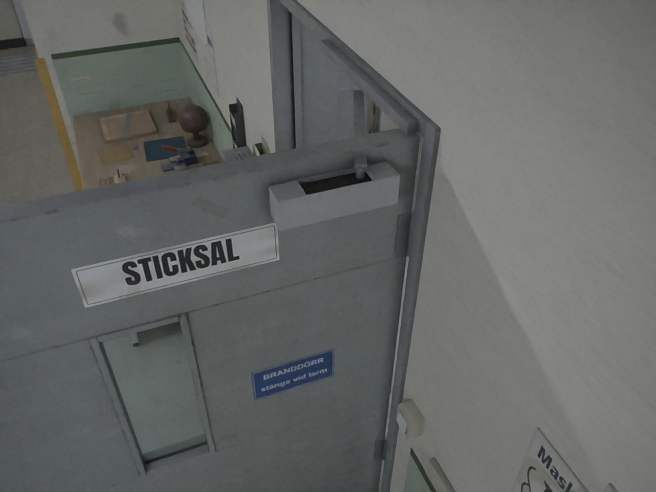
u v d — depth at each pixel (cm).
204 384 128.5
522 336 95.2
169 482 145.8
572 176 75.9
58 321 104.1
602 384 80.0
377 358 146.1
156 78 391.5
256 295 118.0
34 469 125.0
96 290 103.0
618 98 66.2
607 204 71.5
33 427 117.5
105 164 329.6
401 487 171.7
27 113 563.6
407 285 130.2
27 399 112.5
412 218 119.0
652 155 63.8
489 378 108.4
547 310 87.4
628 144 66.5
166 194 96.6
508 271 94.5
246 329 122.8
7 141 522.8
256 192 102.9
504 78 84.0
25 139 525.5
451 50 94.8
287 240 112.2
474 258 103.3
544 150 79.8
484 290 102.7
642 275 69.0
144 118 366.9
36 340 104.9
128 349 340.1
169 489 147.6
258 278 115.4
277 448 154.2
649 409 73.0
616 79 65.9
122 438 129.4
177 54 387.1
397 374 149.2
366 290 129.2
